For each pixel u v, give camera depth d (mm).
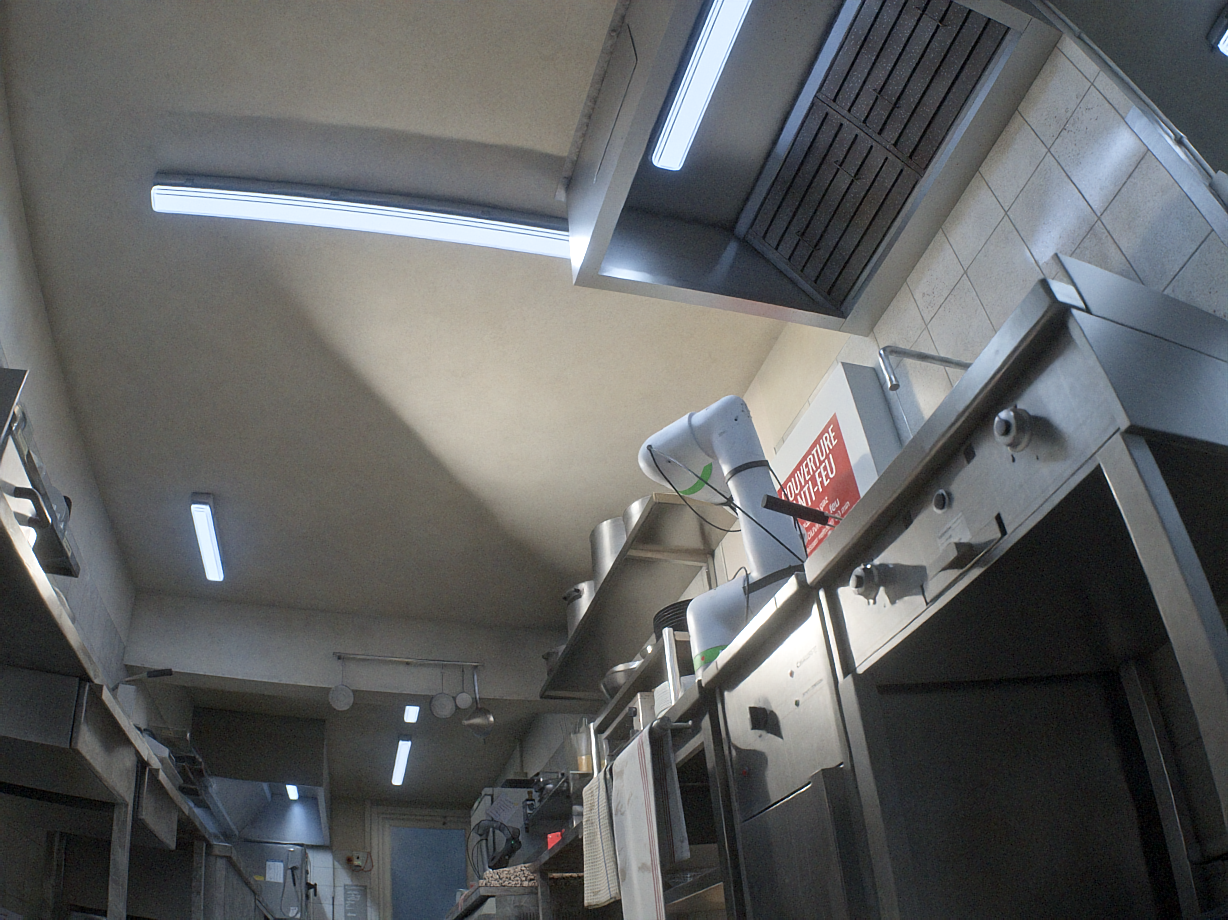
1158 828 1166
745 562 3052
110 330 2583
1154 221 1363
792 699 1294
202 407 2961
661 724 1552
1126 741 1261
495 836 4525
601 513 3777
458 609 4411
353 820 7766
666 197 2400
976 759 1162
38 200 2101
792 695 1296
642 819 1552
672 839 1491
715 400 3217
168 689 4845
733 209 2453
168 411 2955
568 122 2197
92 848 2576
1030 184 1727
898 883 938
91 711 1413
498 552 3972
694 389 3155
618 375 3057
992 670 1197
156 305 2530
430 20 1898
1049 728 1233
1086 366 771
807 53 2030
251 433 3113
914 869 1028
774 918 1226
